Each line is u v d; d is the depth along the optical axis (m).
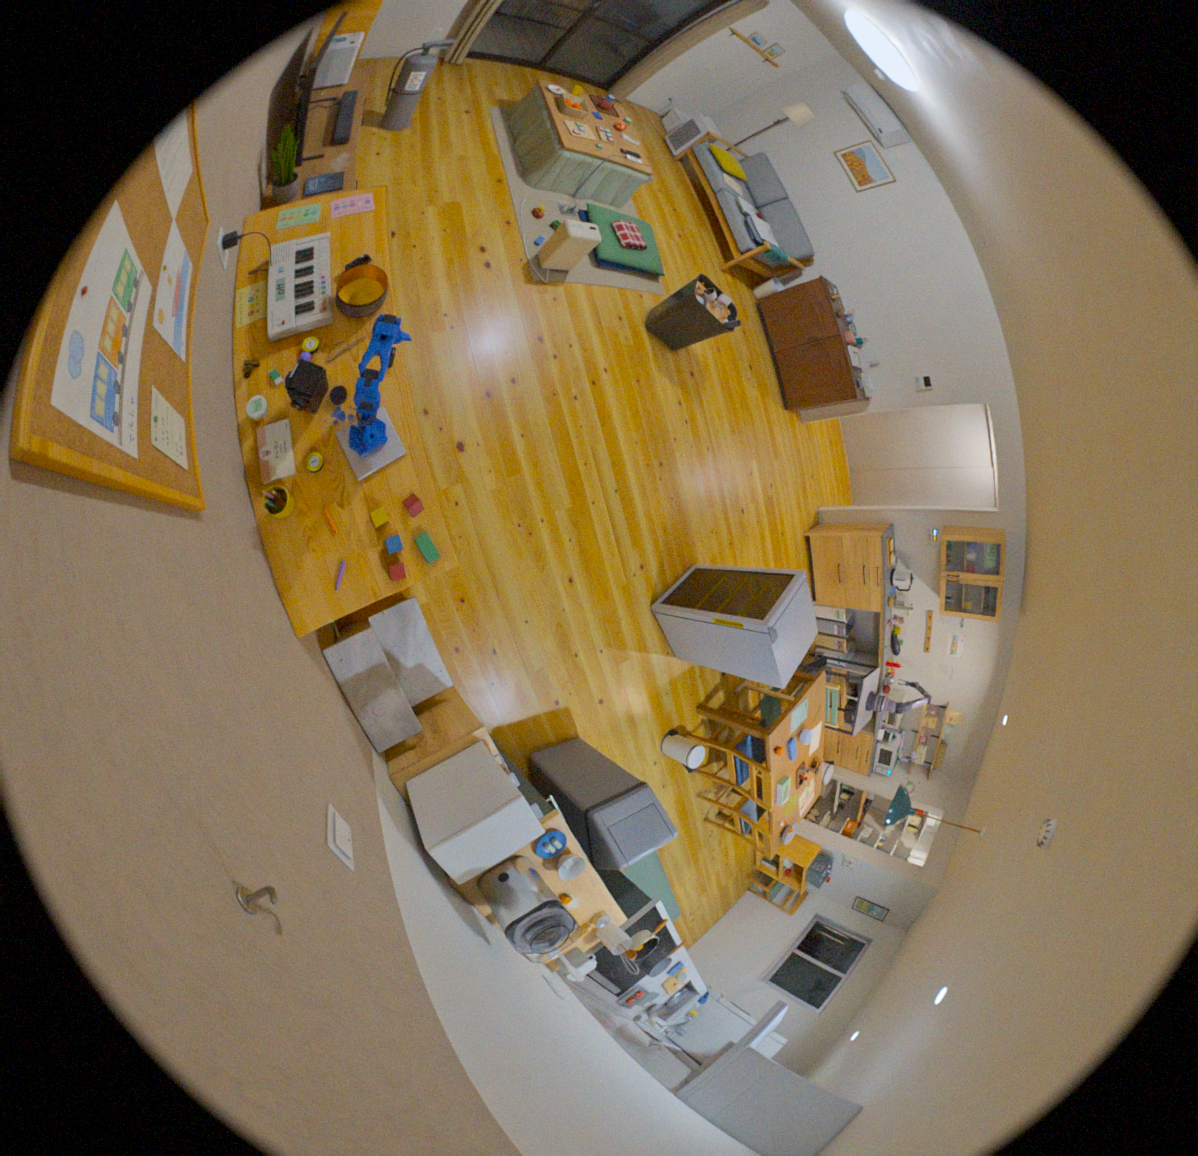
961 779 3.167
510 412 1.705
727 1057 0.681
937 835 2.718
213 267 0.232
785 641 1.875
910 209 1.457
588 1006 1.062
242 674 0.365
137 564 0.154
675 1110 0.414
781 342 2.901
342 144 0.441
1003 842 0.955
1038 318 0.647
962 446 3.089
